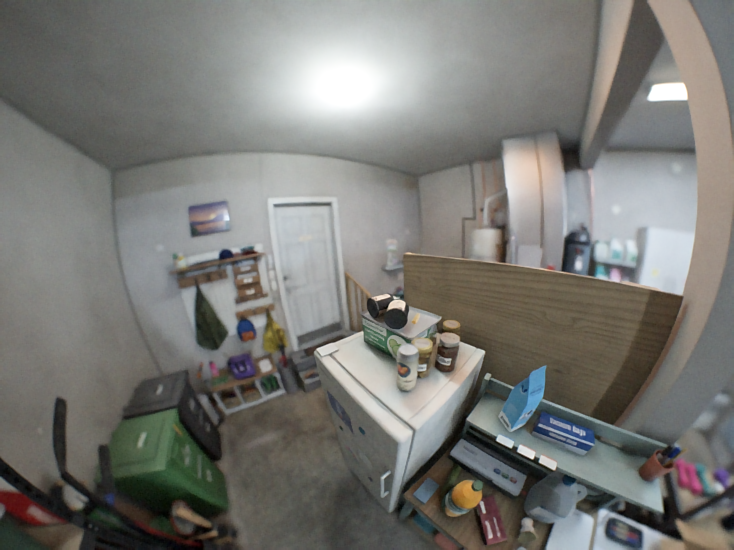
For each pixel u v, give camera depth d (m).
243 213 1.798
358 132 1.664
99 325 0.609
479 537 0.211
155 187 1.113
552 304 0.453
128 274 1.072
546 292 0.469
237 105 0.864
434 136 1.717
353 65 0.715
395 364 0.661
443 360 0.567
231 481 0.855
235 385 1.633
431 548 0.422
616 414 0.198
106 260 0.781
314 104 1.098
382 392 0.531
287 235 2.247
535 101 0.710
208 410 1.367
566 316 0.410
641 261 0.667
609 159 0.772
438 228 3.309
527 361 0.544
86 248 0.529
